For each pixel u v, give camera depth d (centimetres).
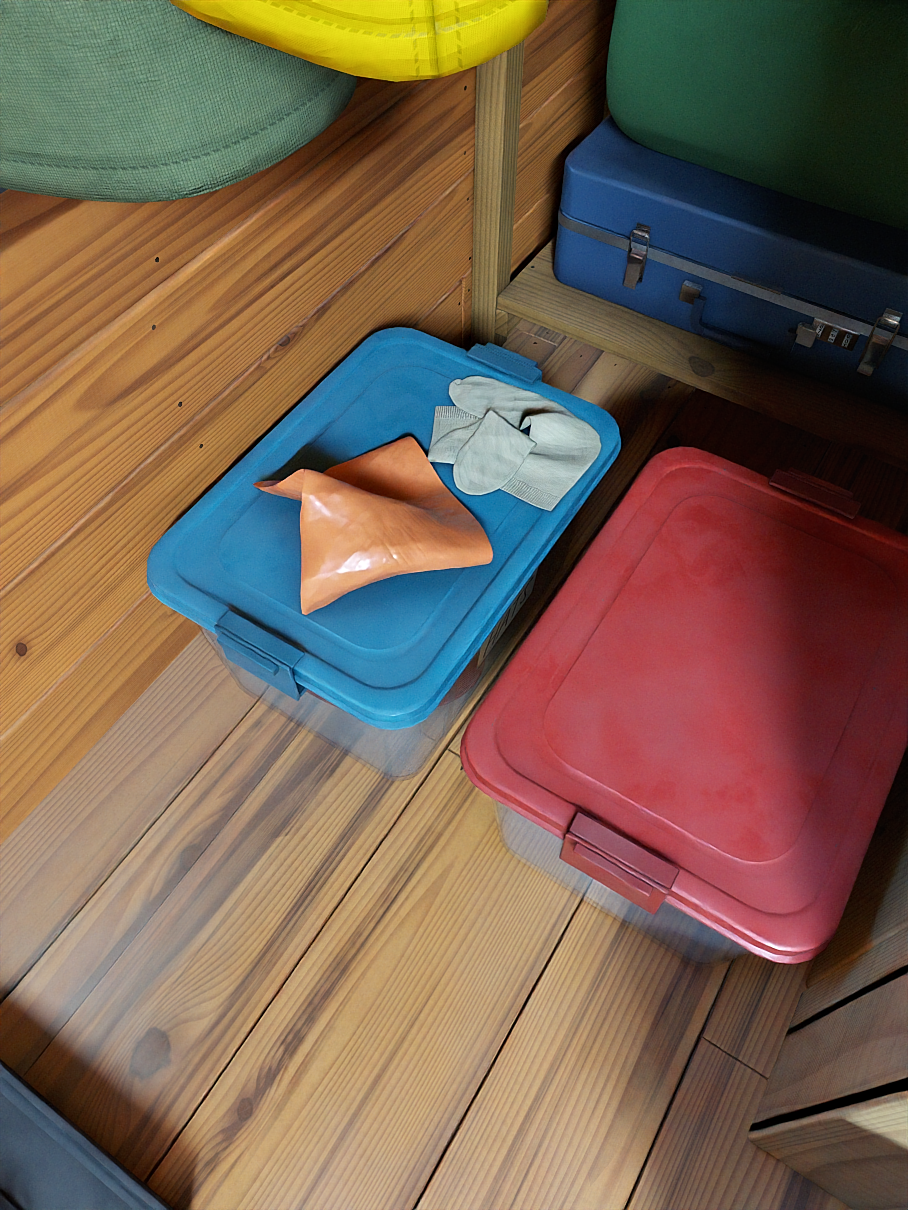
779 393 107.3
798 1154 67.6
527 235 128.3
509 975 80.1
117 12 30.0
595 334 113.5
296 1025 77.8
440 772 90.9
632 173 105.2
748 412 119.7
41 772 87.2
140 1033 77.5
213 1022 78.0
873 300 97.5
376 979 79.9
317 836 87.2
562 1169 71.9
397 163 92.6
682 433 117.6
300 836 87.2
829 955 76.6
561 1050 76.7
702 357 111.0
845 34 83.3
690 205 101.6
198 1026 77.8
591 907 83.4
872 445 102.8
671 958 80.8
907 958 57.6
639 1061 76.2
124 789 90.0
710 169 105.6
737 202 101.8
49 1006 78.8
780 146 92.1
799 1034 73.0
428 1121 73.8
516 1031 77.5
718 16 87.7
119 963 80.7
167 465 82.8
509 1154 72.4
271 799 89.4
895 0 81.4
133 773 91.0
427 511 77.6
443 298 115.1
